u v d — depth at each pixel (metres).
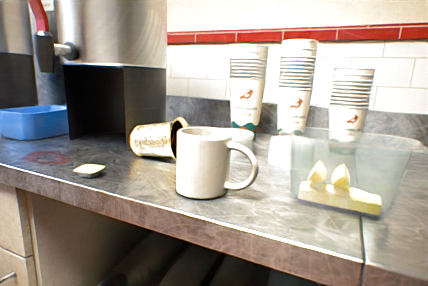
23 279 0.597
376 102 0.790
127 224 0.841
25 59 0.871
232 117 0.780
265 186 0.463
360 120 0.649
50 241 0.612
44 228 0.595
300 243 0.305
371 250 0.297
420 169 0.590
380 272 0.273
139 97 0.630
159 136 0.547
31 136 0.694
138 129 0.577
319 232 0.328
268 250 0.321
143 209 0.391
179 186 0.411
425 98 0.740
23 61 0.864
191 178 0.393
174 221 0.371
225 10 0.920
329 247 0.299
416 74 0.738
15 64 0.839
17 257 0.589
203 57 0.986
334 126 0.673
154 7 0.616
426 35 0.708
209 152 0.382
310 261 0.302
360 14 0.765
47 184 0.474
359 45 0.780
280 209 0.383
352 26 0.771
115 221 0.792
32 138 0.697
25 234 0.570
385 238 0.321
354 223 0.353
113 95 0.827
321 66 0.831
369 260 0.280
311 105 0.865
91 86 0.783
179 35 1.000
